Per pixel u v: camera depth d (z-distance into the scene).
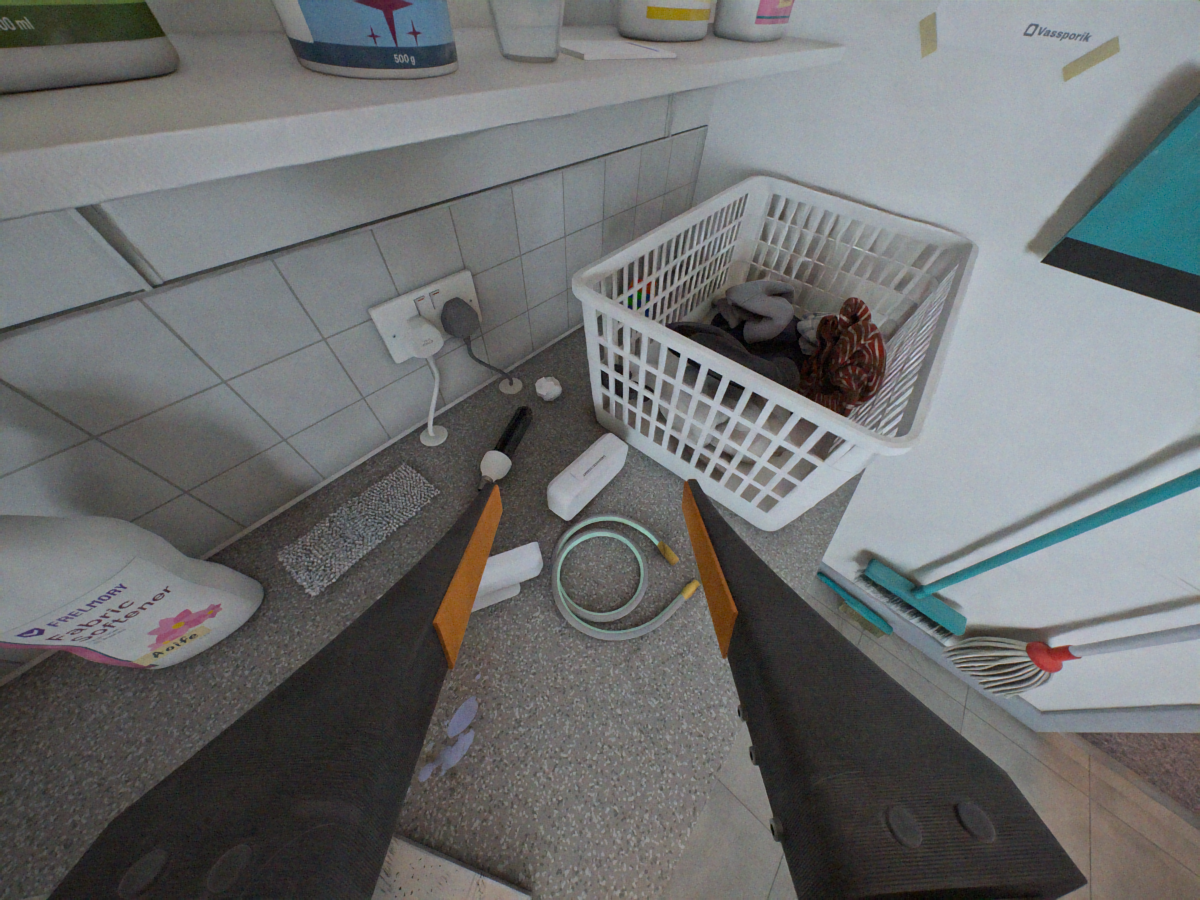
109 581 0.305
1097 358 0.637
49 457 0.324
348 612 0.445
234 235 0.344
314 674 0.075
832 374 0.574
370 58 0.215
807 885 0.060
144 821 0.056
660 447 0.570
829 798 0.059
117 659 0.353
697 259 0.699
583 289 0.441
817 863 0.057
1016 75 0.528
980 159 0.593
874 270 0.766
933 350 0.427
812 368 0.638
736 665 0.092
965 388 0.784
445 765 0.367
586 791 0.364
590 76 0.276
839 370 0.560
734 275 0.877
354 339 0.468
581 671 0.424
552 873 0.330
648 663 0.434
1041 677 0.966
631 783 0.370
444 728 0.385
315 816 0.057
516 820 0.348
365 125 0.191
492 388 0.687
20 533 0.268
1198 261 0.487
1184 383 0.592
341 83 0.212
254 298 0.373
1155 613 0.799
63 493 0.343
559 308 0.738
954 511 0.952
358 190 0.397
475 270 0.548
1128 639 0.803
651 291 0.620
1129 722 0.963
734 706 0.415
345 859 0.057
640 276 0.904
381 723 0.069
